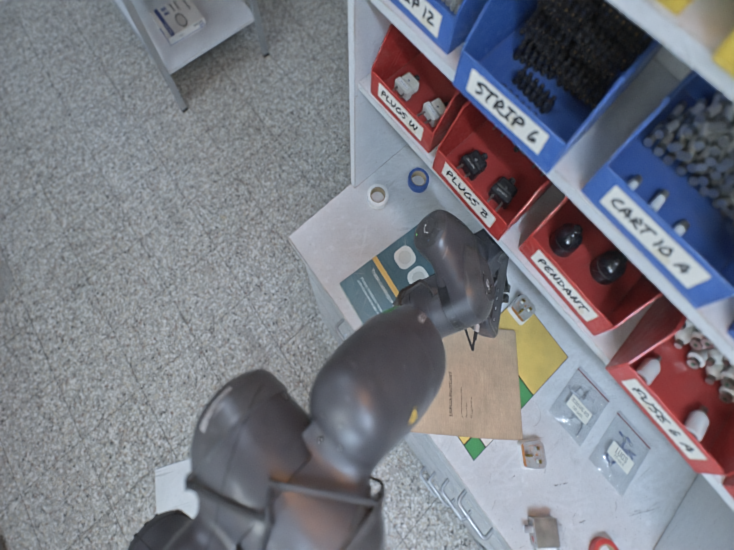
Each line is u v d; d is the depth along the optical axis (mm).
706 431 502
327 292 903
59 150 2072
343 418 311
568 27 430
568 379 848
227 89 2247
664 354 536
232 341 1746
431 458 1150
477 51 456
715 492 718
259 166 2071
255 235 1930
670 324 467
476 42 437
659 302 547
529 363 855
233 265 1872
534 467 768
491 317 741
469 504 1008
